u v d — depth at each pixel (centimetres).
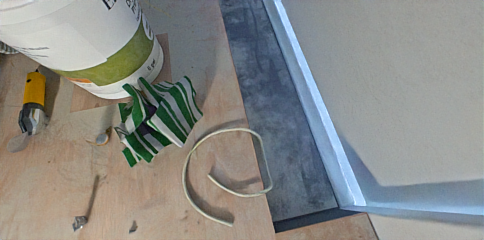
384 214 38.5
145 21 50.0
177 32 65.8
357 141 52.8
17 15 29.5
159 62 58.6
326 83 62.5
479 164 26.7
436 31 28.4
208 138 51.3
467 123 27.0
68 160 50.5
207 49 62.5
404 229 33.8
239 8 88.6
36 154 51.4
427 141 33.3
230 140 50.8
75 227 44.3
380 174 46.6
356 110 50.4
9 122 55.3
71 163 50.1
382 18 36.9
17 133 53.9
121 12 40.3
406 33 32.9
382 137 43.4
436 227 27.7
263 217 43.8
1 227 45.1
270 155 62.9
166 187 47.0
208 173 47.9
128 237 43.3
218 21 67.0
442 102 29.6
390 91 38.7
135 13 44.7
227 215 44.2
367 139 48.6
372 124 45.7
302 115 67.7
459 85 27.0
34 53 37.4
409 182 38.8
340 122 59.2
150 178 47.9
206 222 43.8
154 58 55.3
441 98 29.7
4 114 56.3
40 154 51.4
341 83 54.4
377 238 41.4
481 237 22.4
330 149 62.9
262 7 88.3
